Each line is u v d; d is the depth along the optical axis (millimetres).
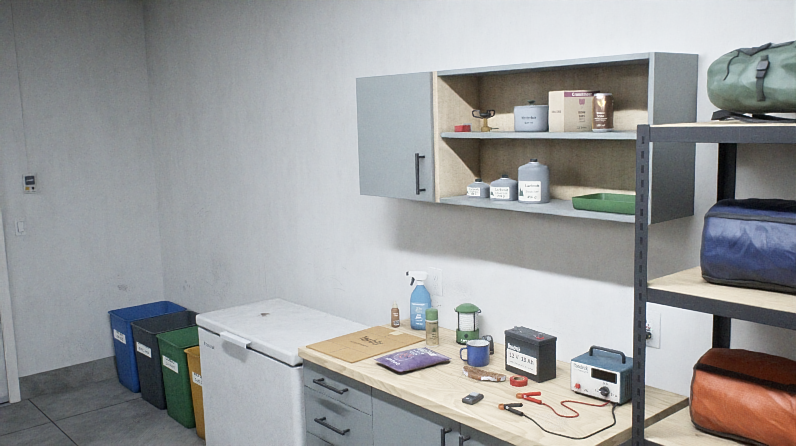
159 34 5227
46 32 4991
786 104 1783
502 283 3048
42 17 4968
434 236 3325
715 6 2265
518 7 2828
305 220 4097
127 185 5431
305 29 3893
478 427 2348
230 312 3898
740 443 2019
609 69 2540
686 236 2419
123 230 5442
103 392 5193
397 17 3346
